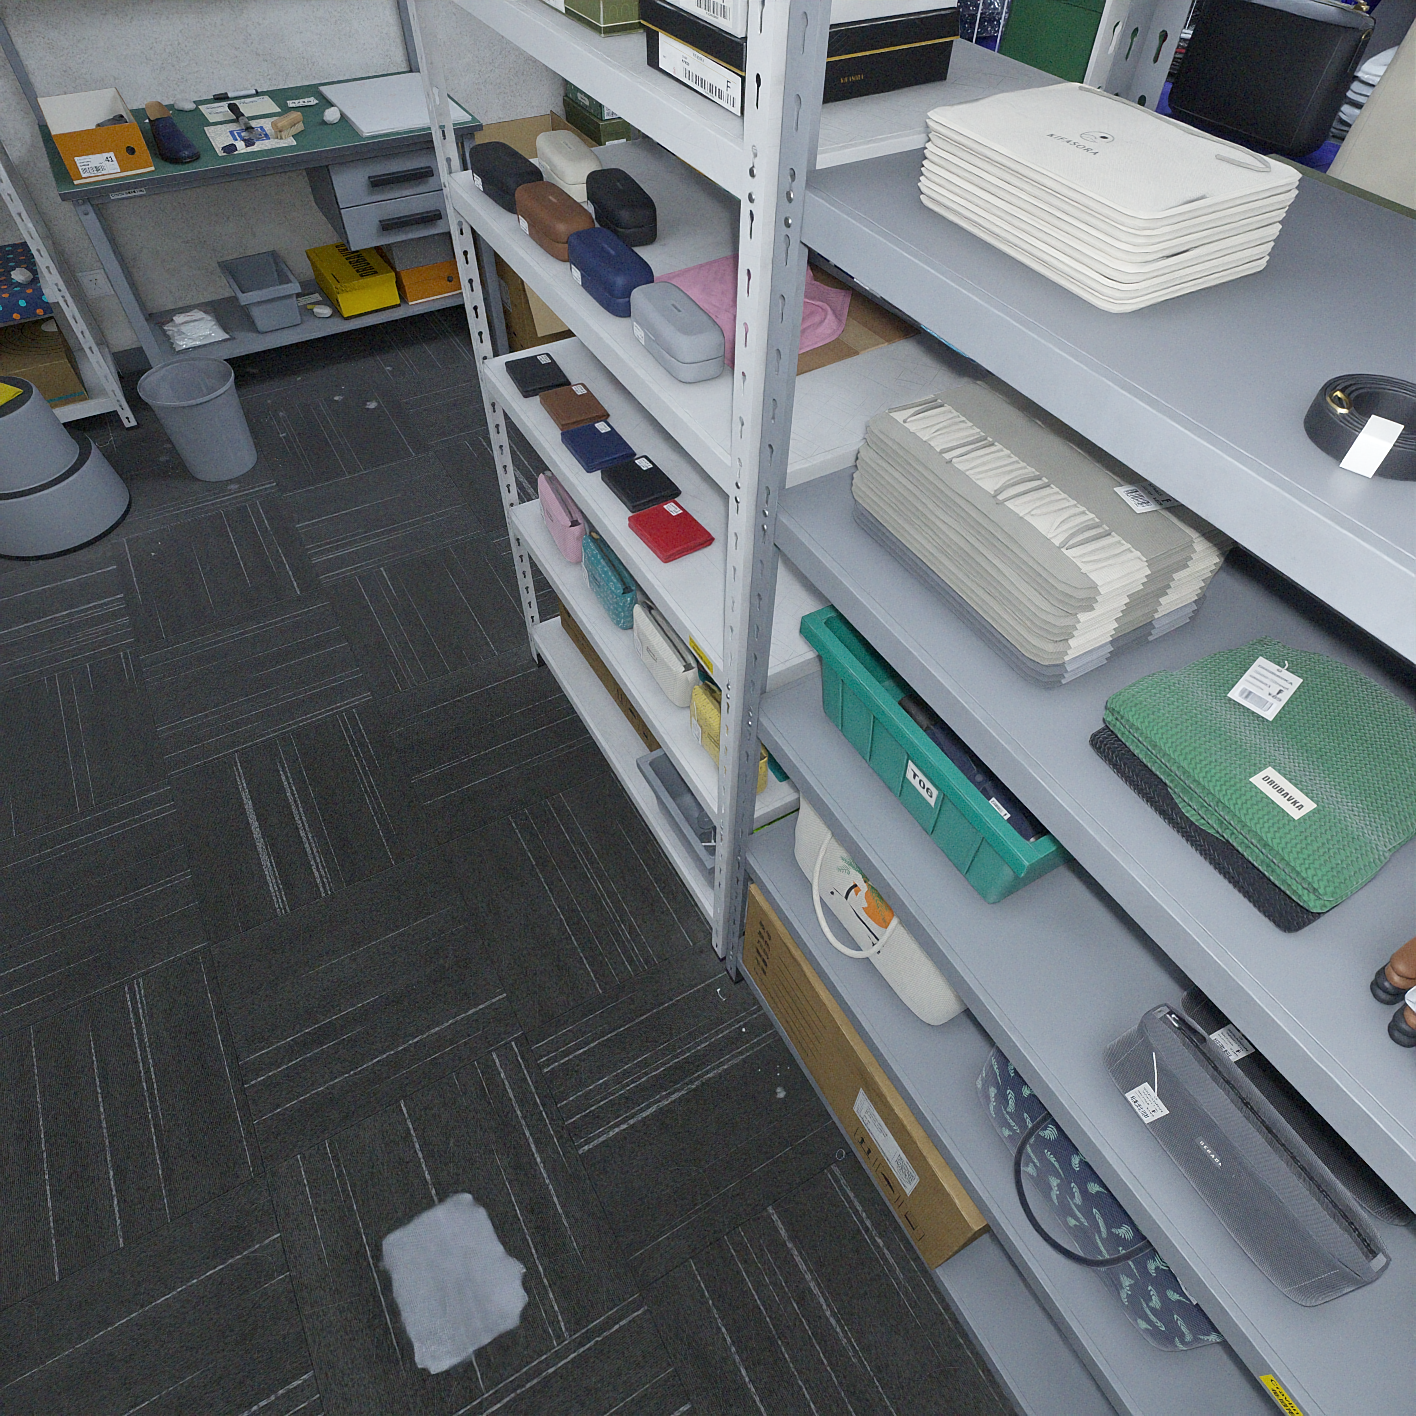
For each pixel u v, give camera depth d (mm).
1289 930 660
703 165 844
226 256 3280
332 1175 1641
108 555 2710
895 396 1128
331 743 2272
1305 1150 777
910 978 1281
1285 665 756
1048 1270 1133
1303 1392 767
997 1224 1174
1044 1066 939
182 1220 1590
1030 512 780
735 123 825
